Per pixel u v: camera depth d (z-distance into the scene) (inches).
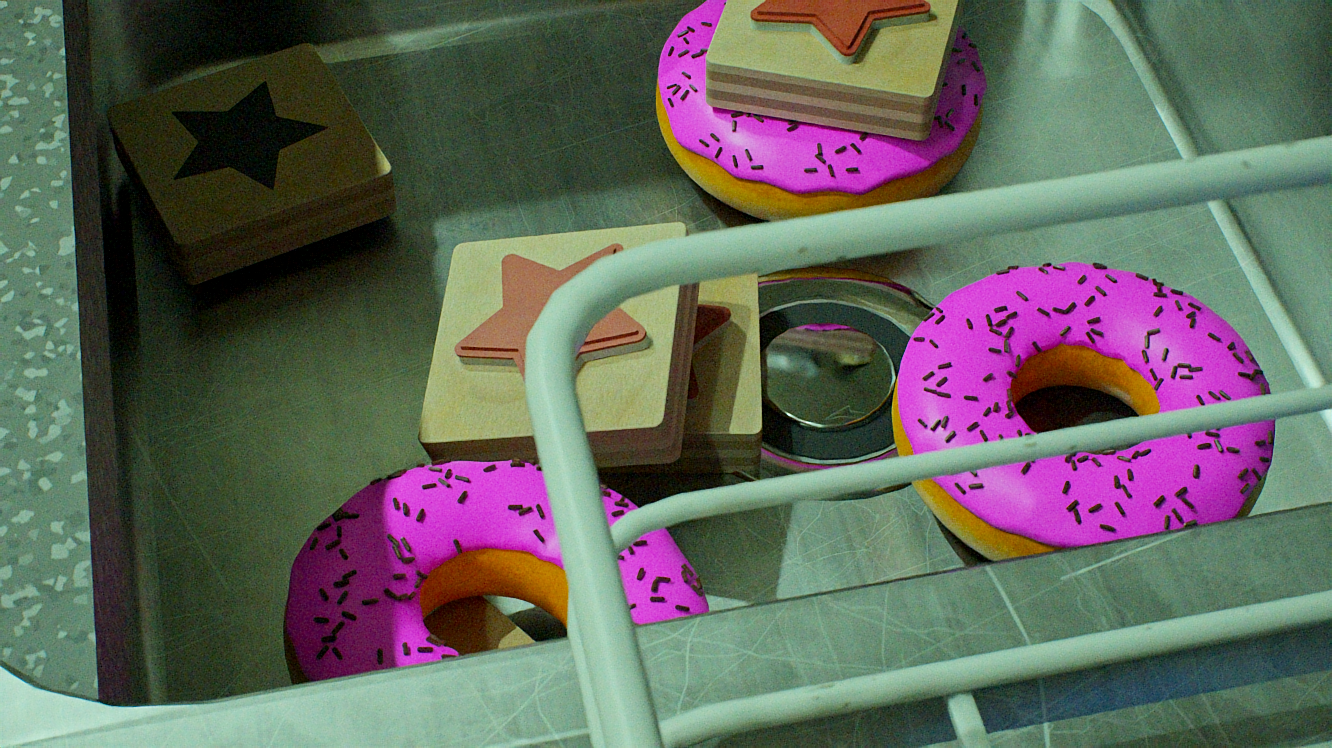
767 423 25.36
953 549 24.18
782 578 23.94
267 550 24.22
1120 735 14.98
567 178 28.08
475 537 21.98
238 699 14.92
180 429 25.37
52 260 17.78
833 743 14.87
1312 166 11.46
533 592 22.30
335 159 26.97
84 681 15.13
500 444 23.61
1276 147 11.49
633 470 24.87
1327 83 24.90
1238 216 27.36
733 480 24.83
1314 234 25.60
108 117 27.51
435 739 14.69
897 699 14.05
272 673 23.16
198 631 23.52
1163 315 24.52
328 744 14.67
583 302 10.81
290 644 20.92
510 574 22.23
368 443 25.22
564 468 10.10
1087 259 27.09
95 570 15.94
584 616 9.61
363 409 25.56
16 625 15.44
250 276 26.97
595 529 9.87
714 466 24.80
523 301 24.22
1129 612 15.34
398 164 28.27
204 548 24.25
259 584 23.92
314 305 26.65
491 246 25.13
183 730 14.75
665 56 27.89
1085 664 14.22
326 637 20.47
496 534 22.04
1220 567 15.59
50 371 17.00
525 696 14.91
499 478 22.32
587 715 11.57
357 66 29.53
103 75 28.08
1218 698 15.17
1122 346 24.55
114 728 14.77
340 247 27.29
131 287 26.83
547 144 28.50
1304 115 25.51
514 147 28.47
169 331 26.38
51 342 17.20
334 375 25.90
